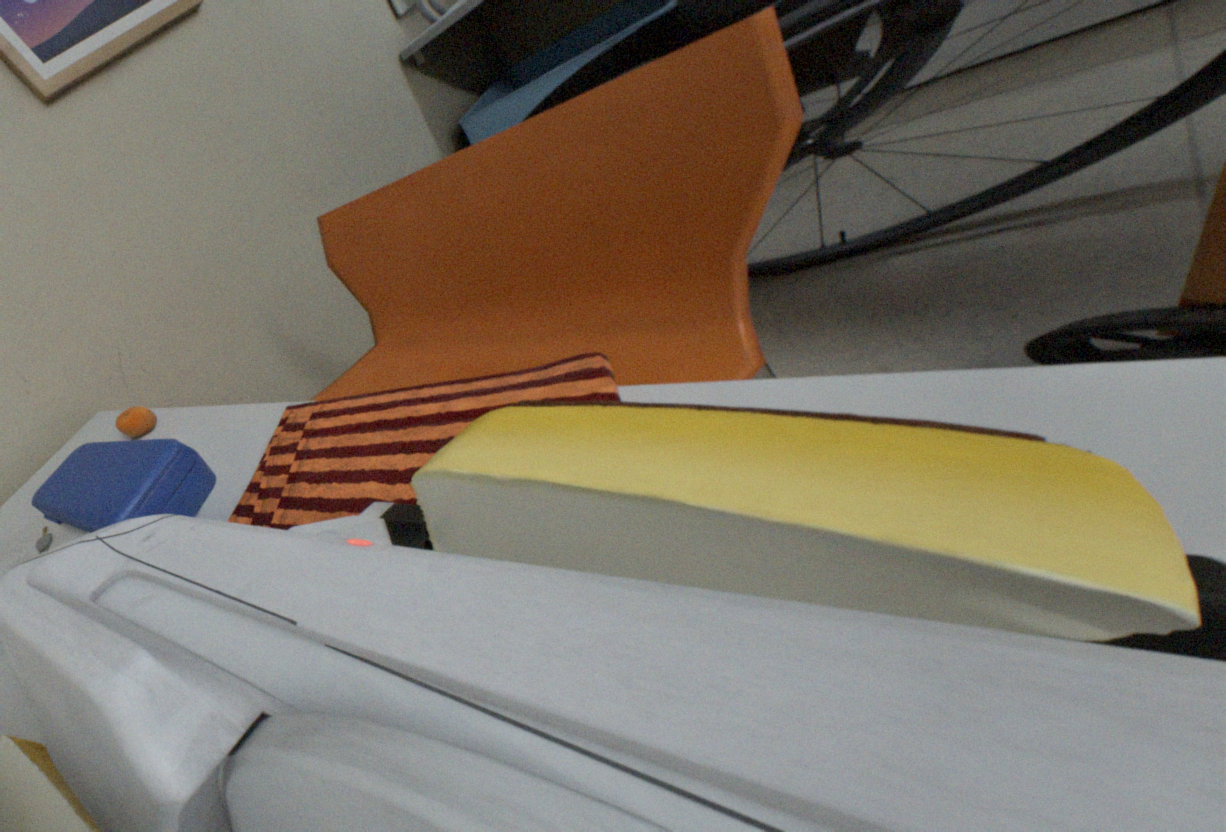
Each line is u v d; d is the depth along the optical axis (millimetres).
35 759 207
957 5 512
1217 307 382
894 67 744
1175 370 110
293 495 269
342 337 1134
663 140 336
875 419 65
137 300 849
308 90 1029
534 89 1095
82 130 778
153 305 866
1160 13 684
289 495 271
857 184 787
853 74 577
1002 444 53
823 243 706
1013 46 774
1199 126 555
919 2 519
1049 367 124
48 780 188
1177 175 533
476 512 82
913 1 519
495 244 482
